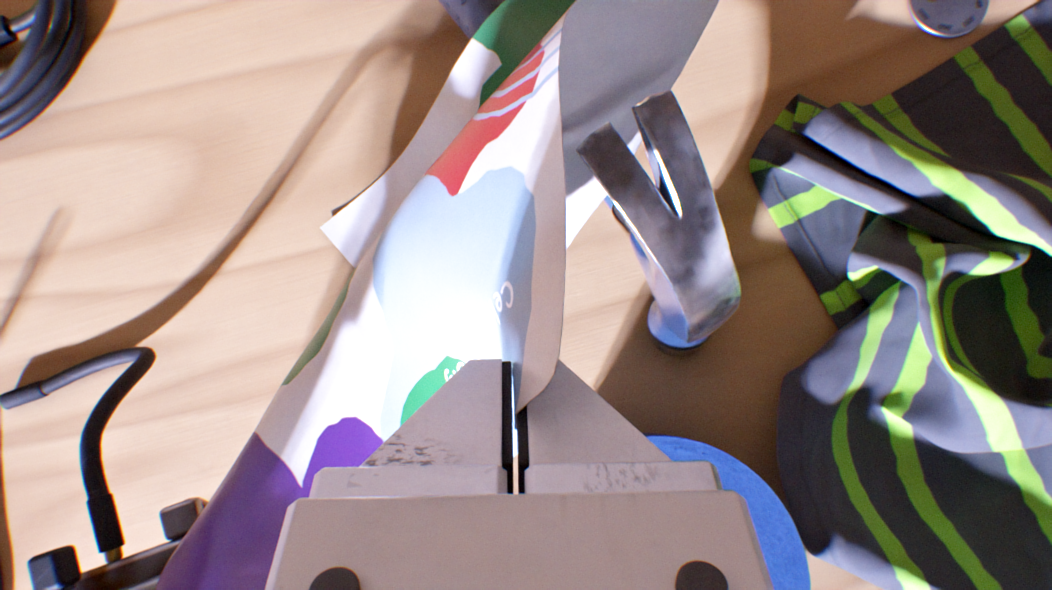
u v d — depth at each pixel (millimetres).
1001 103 366
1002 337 348
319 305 370
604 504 100
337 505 101
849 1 380
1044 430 306
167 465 363
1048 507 338
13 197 387
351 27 392
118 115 391
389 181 376
